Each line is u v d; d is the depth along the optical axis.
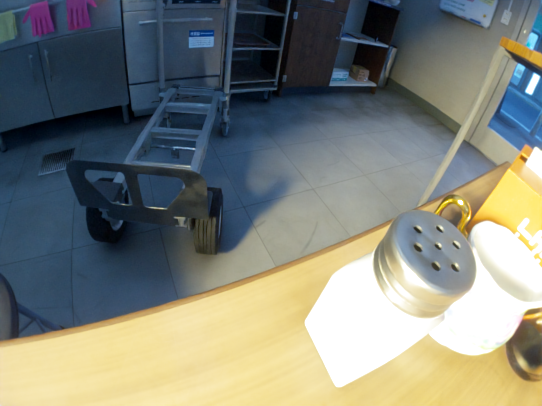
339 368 0.120
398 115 2.465
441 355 0.144
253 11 1.592
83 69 1.242
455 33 2.181
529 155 0.202
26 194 1.058
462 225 0.141
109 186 0.845
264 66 2.383
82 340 0.119
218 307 0.155
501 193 0.174
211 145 1.594
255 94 2.241
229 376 0.125
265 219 1.232
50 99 1.227
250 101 2.122
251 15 2.114
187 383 0.118
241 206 1.268
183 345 0.133
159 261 0.979
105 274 0.885
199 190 0.744
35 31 0.923
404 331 0.090
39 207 1.025
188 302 0.154
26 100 1.141
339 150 1.776
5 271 0.753
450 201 0.145
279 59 1.890
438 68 2.480
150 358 0.124
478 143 2.280
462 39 2.135
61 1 0.919
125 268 0.924
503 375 0.129
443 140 2.258
